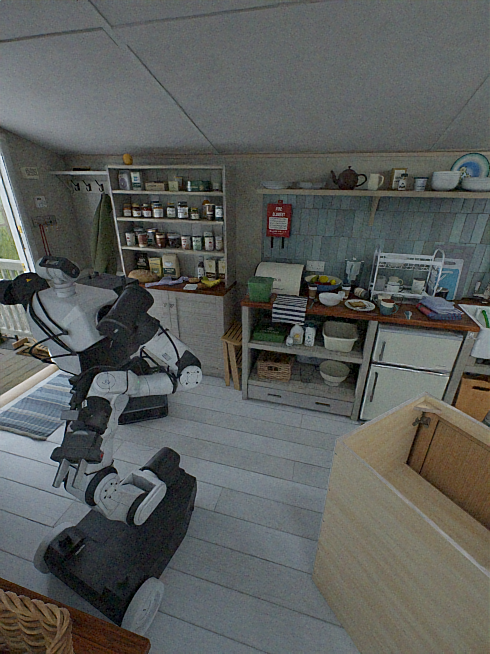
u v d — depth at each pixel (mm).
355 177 2030
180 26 1131
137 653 575
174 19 1107
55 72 1496
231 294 2653
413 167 2079
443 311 1901
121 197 2564
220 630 1243
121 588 1190
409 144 1940
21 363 3046
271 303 2160
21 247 2520
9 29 1234
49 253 2667
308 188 2115
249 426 2290
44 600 646
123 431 2230
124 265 2708
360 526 1028
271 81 1424
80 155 2648
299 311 2078
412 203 2162
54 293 957
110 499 1163
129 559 1325
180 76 1444
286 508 1714
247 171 2370
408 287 2312
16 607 486
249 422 2329
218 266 2720
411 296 2175
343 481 1057
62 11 1121
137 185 2456
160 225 2708
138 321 880
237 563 1463
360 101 1523
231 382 2795
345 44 1164
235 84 1470
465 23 1029
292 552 1509
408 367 2075
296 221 2420
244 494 1788
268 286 2116
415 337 1955
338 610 1263
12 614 499
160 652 1183
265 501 1750
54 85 1610
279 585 1385
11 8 1114
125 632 602
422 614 871
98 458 747
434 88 1377
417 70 1271
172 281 2617
